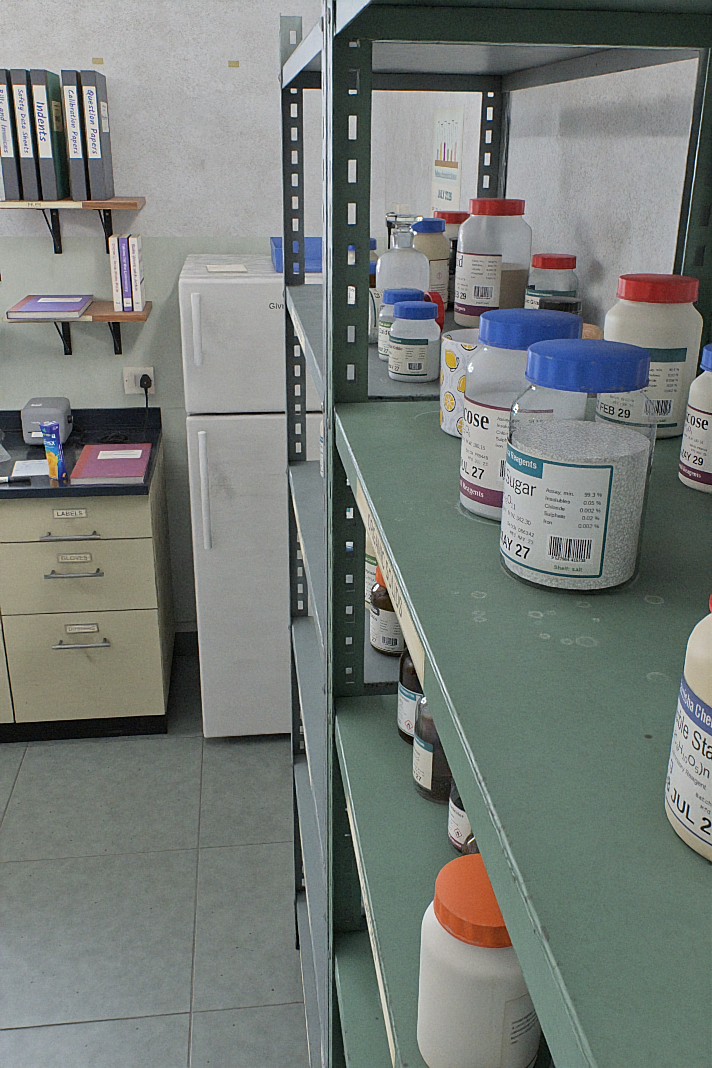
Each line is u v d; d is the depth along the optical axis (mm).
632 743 434
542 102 1555
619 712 457
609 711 458
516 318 658
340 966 1195
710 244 986
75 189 2822
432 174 2416
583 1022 295
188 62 2972
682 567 616
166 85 2987
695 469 748
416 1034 698
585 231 1386
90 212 3091
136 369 3248
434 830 905
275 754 3105
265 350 2687
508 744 432
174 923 2430
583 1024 295
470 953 622
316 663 1889
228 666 3025
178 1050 2090
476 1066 643
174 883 2560
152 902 2496
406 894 828
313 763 1585
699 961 318
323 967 1633
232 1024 2153
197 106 3018
